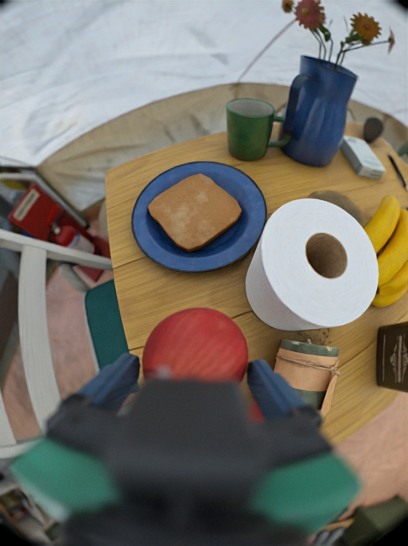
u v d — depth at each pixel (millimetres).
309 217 148
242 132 258
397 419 500
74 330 941
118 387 74
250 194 269
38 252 314
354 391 168
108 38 178
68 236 788
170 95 704
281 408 58
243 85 760
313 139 245
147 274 258
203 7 152
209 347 95
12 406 748
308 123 229
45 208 711
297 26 220
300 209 151
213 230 250
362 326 198
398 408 532
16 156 449
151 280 254
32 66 136
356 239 136
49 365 241
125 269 264
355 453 496
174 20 184
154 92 600
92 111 513
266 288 144
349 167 297
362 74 347
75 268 1085
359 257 130
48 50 123
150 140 922
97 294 489
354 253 132
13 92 165
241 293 236
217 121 964
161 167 332
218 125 993
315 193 278
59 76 220
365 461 442
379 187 274
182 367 88
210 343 96
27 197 597
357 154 272
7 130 273
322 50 302
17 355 903
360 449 498
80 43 153
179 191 279
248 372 109
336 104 181
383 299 181
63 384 826
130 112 717
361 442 519
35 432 682
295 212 151
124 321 238
